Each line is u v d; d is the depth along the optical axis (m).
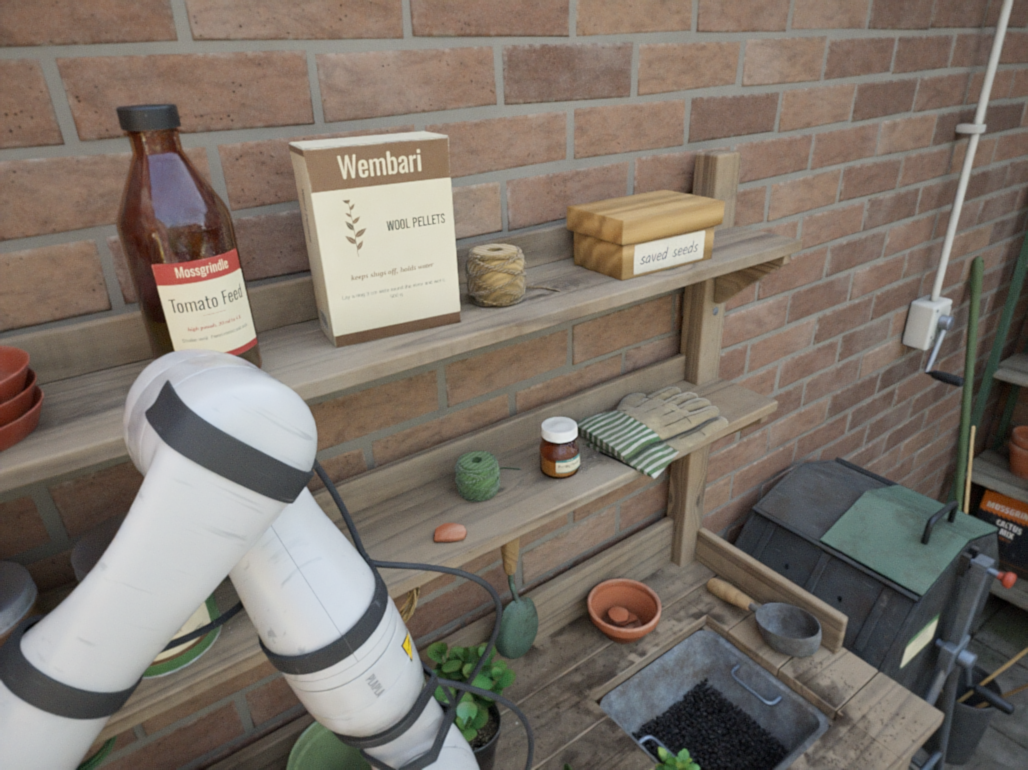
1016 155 1.745
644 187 1.003
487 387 0.956
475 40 0.773
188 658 0.642
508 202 0.872
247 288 0.716
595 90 0.892
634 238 0.801
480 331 0.689
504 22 0.783
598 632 1.180
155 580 0.356
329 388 0.607
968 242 1.746
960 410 2.140
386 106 0.736
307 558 0.470
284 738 0.905
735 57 1.026
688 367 1.152
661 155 1.004
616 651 1.142
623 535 1.278
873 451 1.840
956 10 1.341
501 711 1.044
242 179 0.676
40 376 0.601
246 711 0.901
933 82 1.384
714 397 1.104
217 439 0.352
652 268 0.844
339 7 0.675
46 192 0.586
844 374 1.587
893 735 0.987
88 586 0.346
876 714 1.019
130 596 0.351
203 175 0.654
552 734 1.006
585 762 0.965
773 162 1.163
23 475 0.487
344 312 0.650
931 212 1.576
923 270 1.650
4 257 0.584
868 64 1.232
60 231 0.602
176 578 0.362
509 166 0.855
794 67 1.112
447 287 0.691
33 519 0.668
